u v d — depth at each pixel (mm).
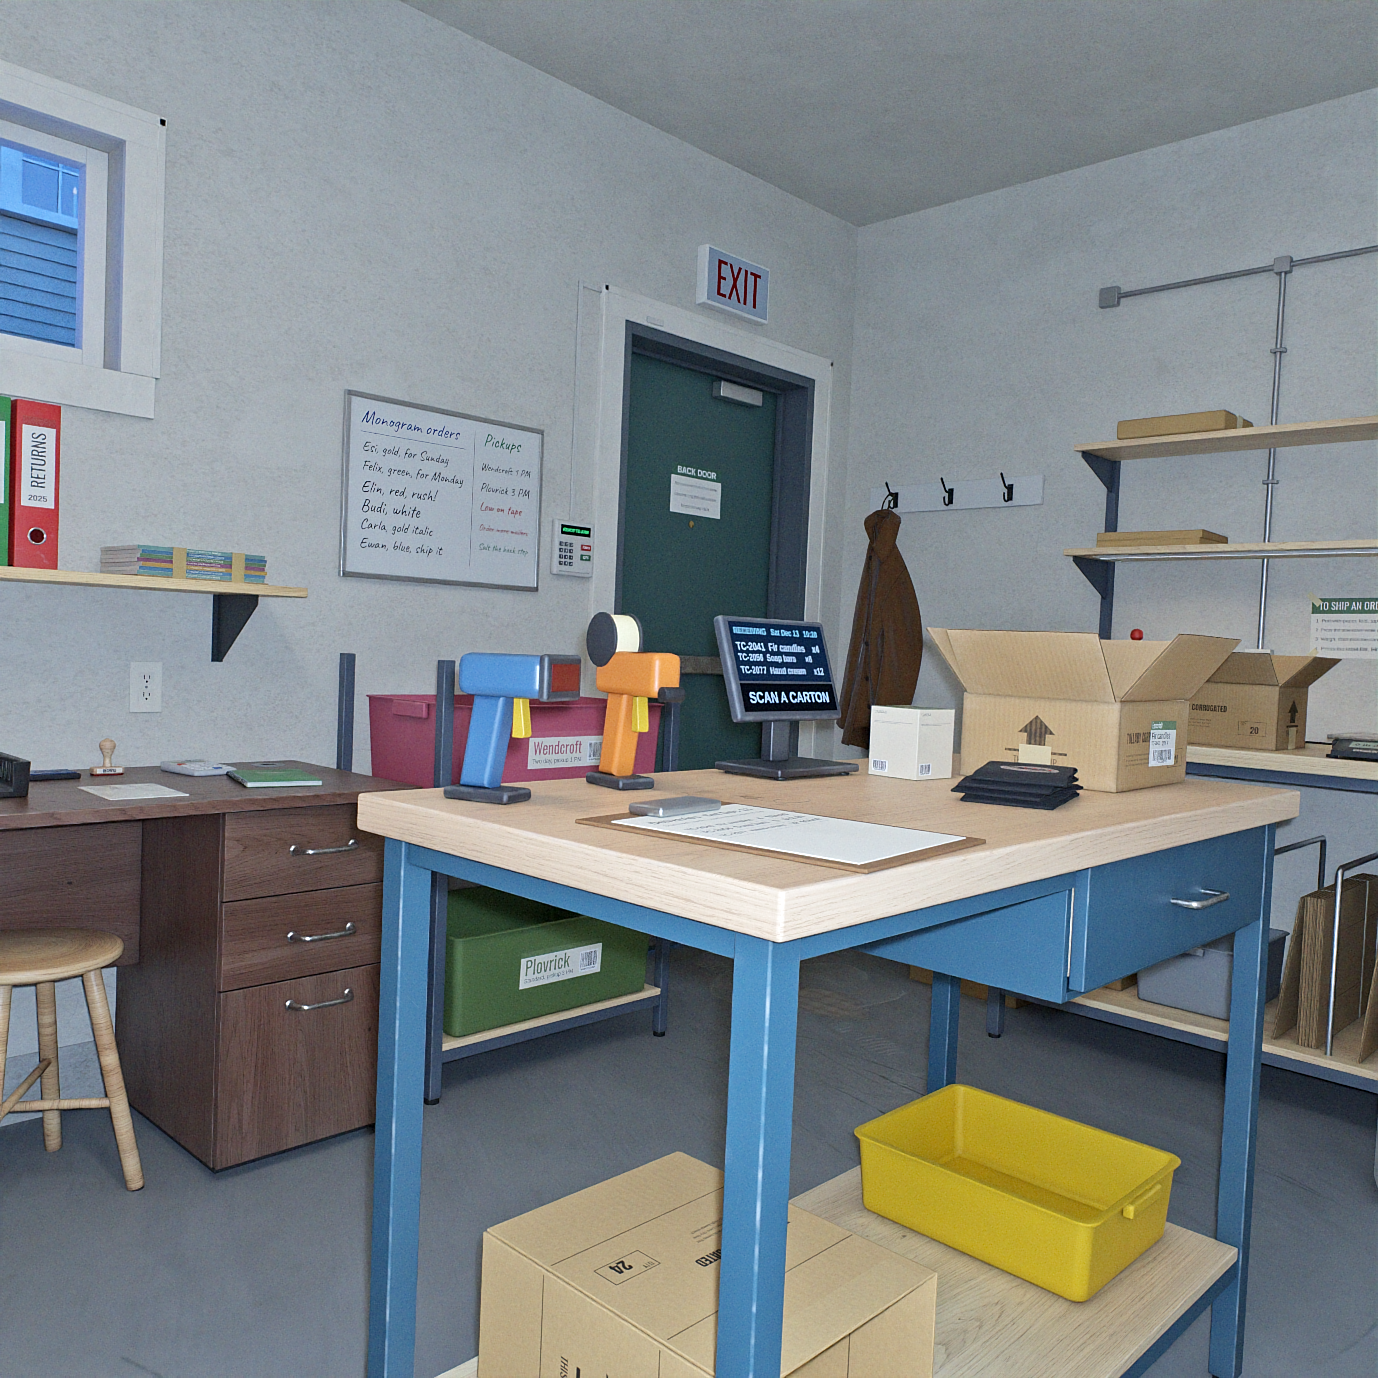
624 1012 3064
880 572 4168
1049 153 3691
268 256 2755
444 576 3146
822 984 3730
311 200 2824
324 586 2907
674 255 3716
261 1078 2266
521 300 3293
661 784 1443
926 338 4193
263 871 2245
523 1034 2821
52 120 2421
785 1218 903
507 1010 2790
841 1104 2746
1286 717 2862
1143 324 3641
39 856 2321
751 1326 884
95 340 2578
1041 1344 1447
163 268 2583
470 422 3177
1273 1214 2283
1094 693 1570
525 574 3343
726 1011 3411
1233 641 1676
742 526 4222
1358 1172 2493
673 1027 3248
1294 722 2906
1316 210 3295
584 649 3538
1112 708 1563
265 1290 1872
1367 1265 2101
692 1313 1107
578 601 3510
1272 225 3377
